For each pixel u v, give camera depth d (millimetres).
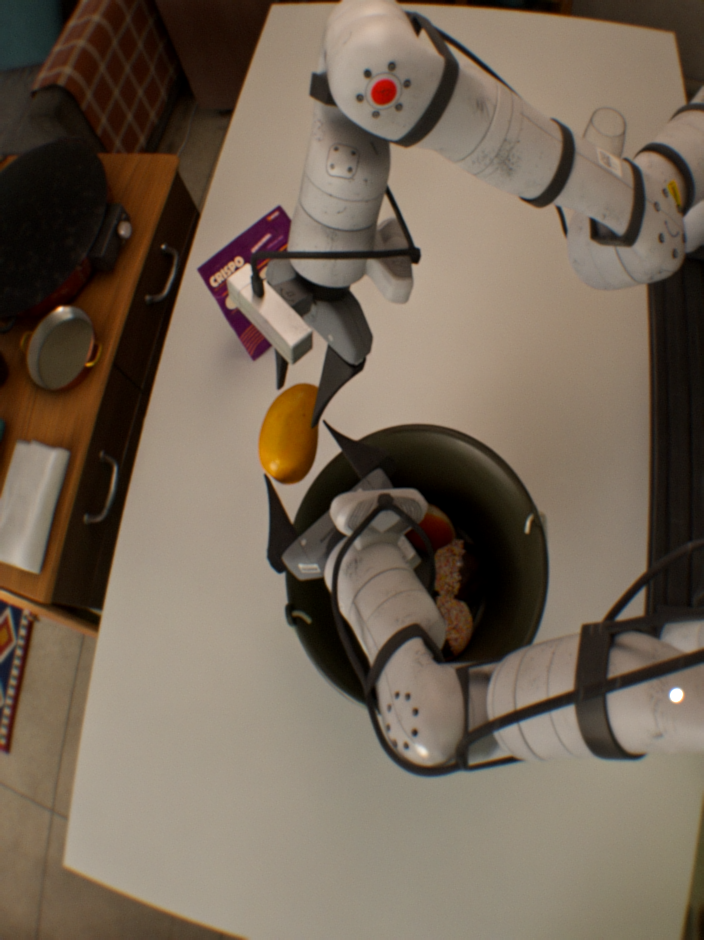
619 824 762
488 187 1158
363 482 602
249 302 508
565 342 1032
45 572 919
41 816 1475
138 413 1203
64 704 1592
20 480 975
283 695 887
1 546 934
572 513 934
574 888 737
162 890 790
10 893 1387
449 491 865
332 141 445
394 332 1073
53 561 926
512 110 436
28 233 1039
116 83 1825
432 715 380
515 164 454
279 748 859
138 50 1906
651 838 747
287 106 1290
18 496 966
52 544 935
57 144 1146
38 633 1674
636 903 714
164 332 1276
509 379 1021
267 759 854
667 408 938
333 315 540
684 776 772
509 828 783
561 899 734
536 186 471
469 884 759
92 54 1673
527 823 782
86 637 1658
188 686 903
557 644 344
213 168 2198
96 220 1058
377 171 450
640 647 302
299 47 1356
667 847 738
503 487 739
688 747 257
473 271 1098
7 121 1852
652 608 831
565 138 464
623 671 293
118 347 1103
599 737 292
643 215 501
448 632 829
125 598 962
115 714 896
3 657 1649
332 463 759
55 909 1370
